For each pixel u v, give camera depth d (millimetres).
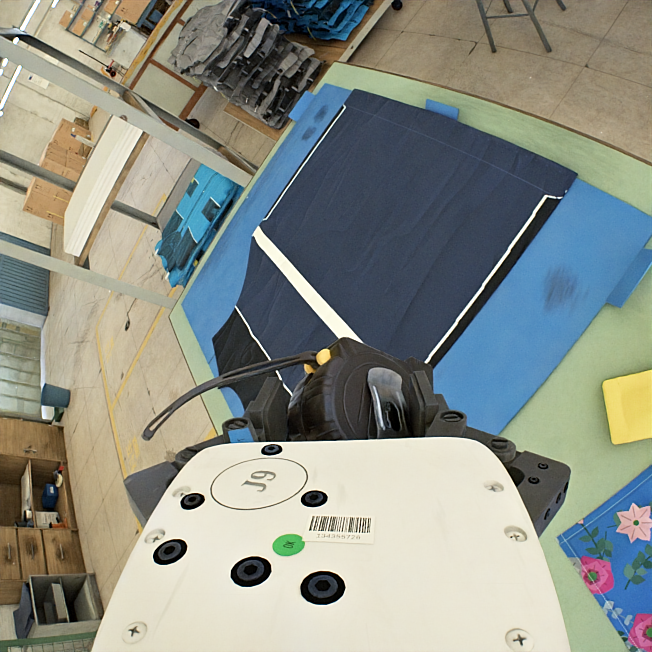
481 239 546
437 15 1823
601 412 398
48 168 5698
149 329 2950
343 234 726
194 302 1026
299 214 827
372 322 635
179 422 2347
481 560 71
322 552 75
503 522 82
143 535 86
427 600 62
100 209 939
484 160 571
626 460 365
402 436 181
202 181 1235
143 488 127
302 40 2362
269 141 2517
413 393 180
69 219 1010
